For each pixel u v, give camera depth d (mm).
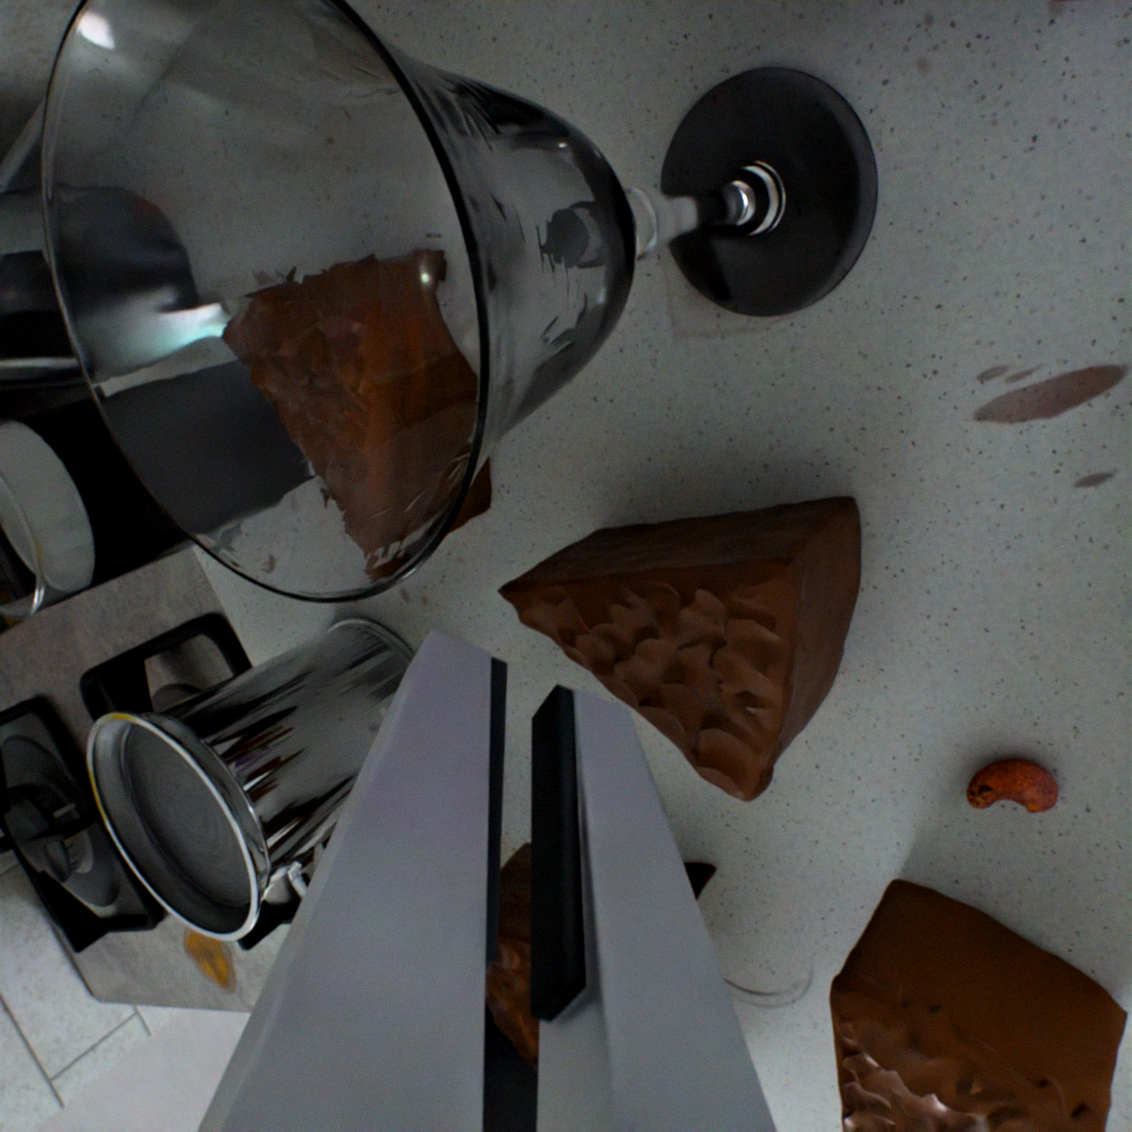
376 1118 54
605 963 72
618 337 348
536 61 327
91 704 754
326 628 506
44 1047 991
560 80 325
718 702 297
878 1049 309
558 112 329
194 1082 1093
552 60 324
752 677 287
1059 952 337
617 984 71
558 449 380
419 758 79
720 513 350
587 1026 70
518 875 447
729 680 290
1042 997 320
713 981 76
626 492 370
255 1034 58
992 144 262
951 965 324
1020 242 267
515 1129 472
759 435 331
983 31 254
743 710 293
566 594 315
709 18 291
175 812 424
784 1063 432
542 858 83
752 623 279
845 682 346
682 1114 65
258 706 413
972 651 316
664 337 337
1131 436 268
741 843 400
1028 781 309
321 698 430
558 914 76
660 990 72
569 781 87
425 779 77
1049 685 306
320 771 415
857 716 348
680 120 307
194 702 412
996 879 341
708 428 341
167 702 698
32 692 827
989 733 323
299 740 412
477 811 77
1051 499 286
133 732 417
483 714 87
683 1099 66
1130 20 237
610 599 305
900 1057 306
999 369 281
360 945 63
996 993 317
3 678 851
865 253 290
